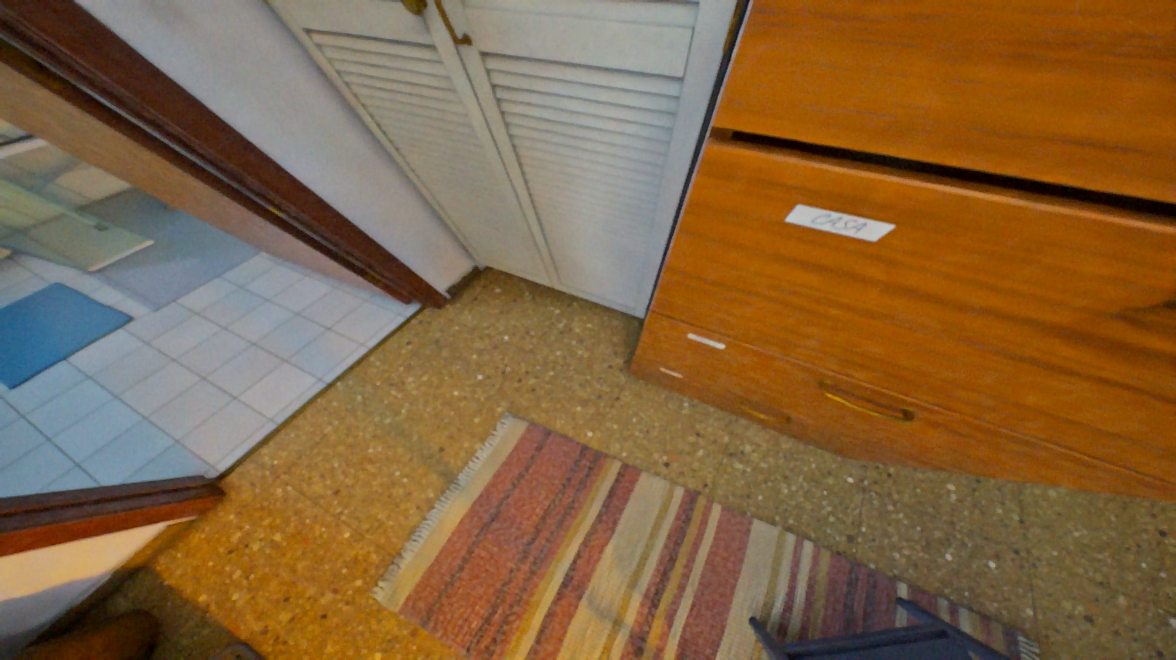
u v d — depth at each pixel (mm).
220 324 1295
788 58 144
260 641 744
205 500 881
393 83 598
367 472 957
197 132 541
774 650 635
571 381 1120
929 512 873
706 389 799
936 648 622
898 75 135
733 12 308
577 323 1268
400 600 777
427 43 482
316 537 862
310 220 755
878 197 184
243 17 529
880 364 352
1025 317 219
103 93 483
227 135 572
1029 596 768
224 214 934
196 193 797
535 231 896
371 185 843
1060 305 200
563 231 844
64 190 1722
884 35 126
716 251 288
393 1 443
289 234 841
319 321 1295
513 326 1265
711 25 326
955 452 503
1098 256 166
